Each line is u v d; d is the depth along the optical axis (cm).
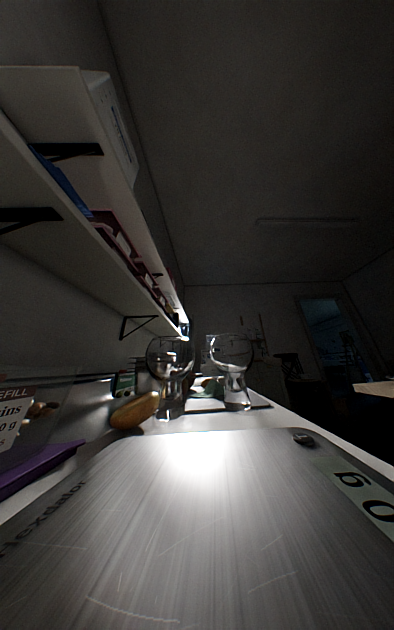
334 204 162.8
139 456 11.1
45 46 41.4
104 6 66.2
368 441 127.0
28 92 29.8
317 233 199.8
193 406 29.0
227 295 302.2
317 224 177.4
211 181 136.4
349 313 290.1
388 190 151.1
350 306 298.9
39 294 38.3
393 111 100.8
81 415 28.5
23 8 35.9
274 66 83.3
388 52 79.9
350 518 5.8
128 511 6.7
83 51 56.0
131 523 6.2
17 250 33.3
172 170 127.0
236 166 126.9
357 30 74.0
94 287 49.8
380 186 147.2
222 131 106.9
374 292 262.5
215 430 18.6
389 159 126.6
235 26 72.3
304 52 79.5
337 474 8.0
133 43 74.9
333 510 6.1
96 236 32.0
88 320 54.2
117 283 48.4
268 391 187.9
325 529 5.5
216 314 282.7
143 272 72.0
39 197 23.6
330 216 176.6
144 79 85.1
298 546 5.0
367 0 67.1
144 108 95.1
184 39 74.8
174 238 194.8
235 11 68.9
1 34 31.7
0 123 16.7
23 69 27.4
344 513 6.0
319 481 7.7
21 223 24.4
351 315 288.0
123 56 78.1
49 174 22.3
